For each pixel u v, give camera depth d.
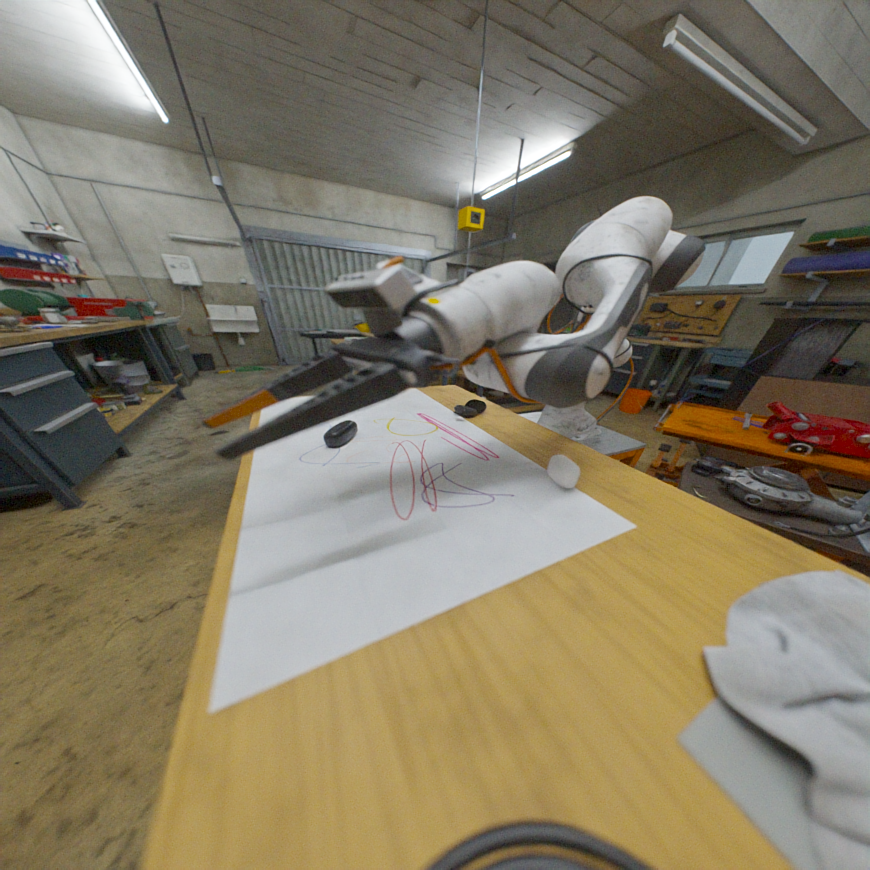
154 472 1.599
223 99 2.249
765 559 0.284
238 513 0.314
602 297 0.359
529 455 0.473
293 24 1.621
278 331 4.256
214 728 0.155
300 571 0.249
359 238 4.088
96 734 0.635
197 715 0.160
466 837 0.125
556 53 1.728
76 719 0.656
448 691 0.175
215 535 1.189
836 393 1.539
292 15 1.571
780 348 1.560
